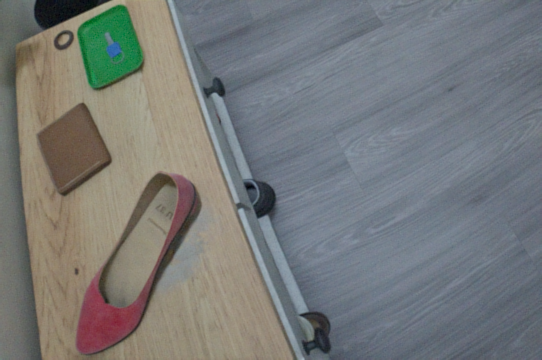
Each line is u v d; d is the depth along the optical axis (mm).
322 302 805
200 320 427
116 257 462
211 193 517
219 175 531
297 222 913
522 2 1183
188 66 663
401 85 1082
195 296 444
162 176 470
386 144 997
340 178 962
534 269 786
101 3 783
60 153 546
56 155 545
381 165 969
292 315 482
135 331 422
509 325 730
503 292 769
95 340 398
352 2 1249
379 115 1042
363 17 1215
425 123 1016
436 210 893
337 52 1159
